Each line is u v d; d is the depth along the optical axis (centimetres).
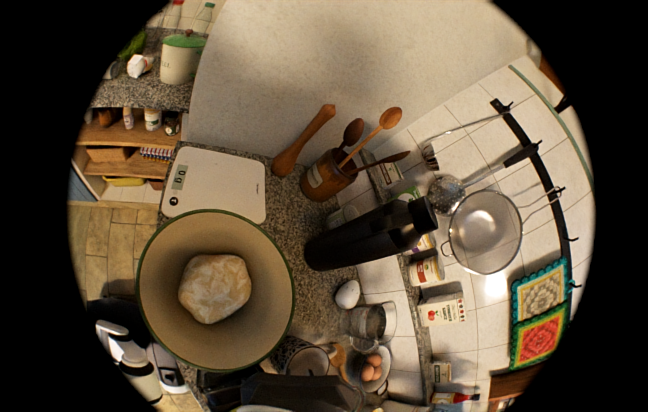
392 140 47.1
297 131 37.6
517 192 20.6
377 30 15.6
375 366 29.3
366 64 23.0
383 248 23.0
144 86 15.3
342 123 38.6
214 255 20.9
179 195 20.7
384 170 44.2
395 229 20.9
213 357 11.5
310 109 32.1
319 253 32.3
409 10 10.5
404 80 27.1
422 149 33.2
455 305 26.0
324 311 33.7
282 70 21.2
